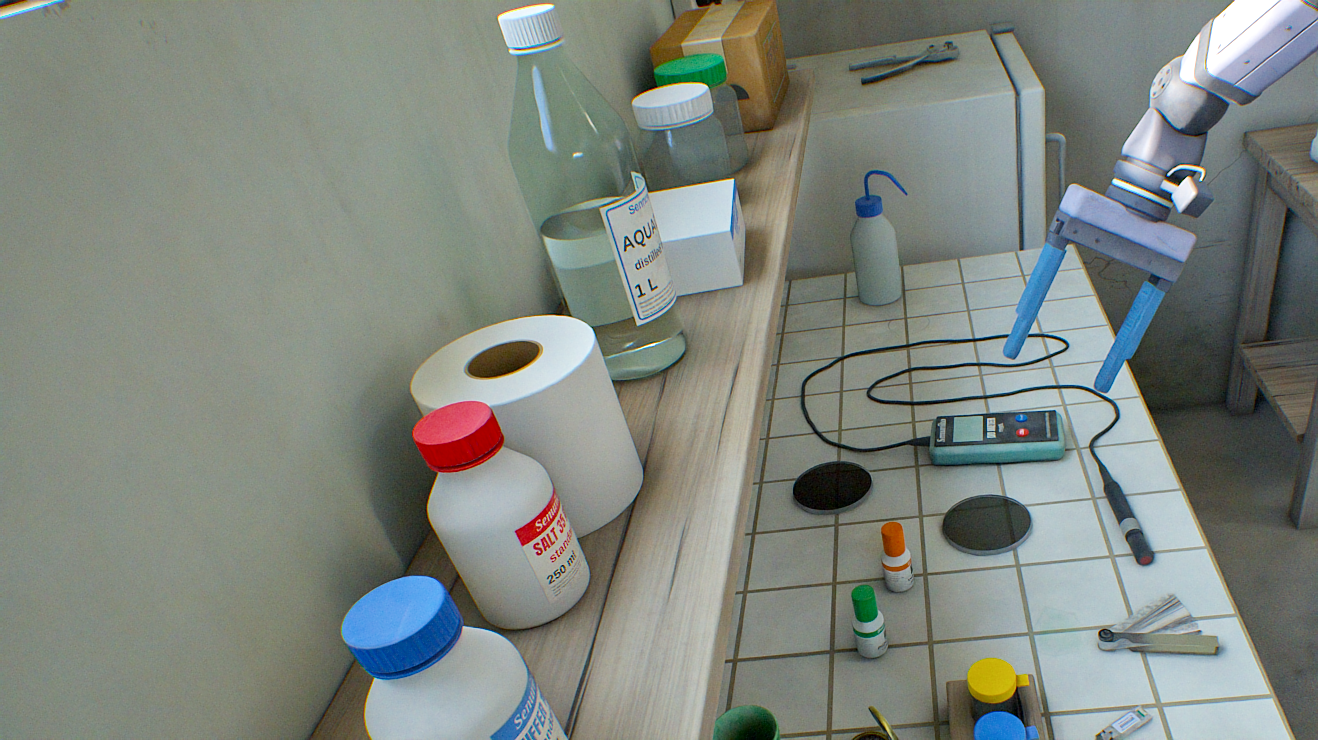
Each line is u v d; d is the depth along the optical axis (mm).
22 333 327
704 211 797
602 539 536
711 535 525
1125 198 858
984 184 1633
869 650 894
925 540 1030
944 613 938
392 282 561
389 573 528
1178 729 792
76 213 353
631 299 636
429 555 547
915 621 935
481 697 343
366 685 469
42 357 334
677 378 675
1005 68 1696
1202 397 2602
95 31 370
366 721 345
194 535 393
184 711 379
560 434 501
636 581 503
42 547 326
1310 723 1759
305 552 460
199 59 424
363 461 515
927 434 1192
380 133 565
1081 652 874
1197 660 847
